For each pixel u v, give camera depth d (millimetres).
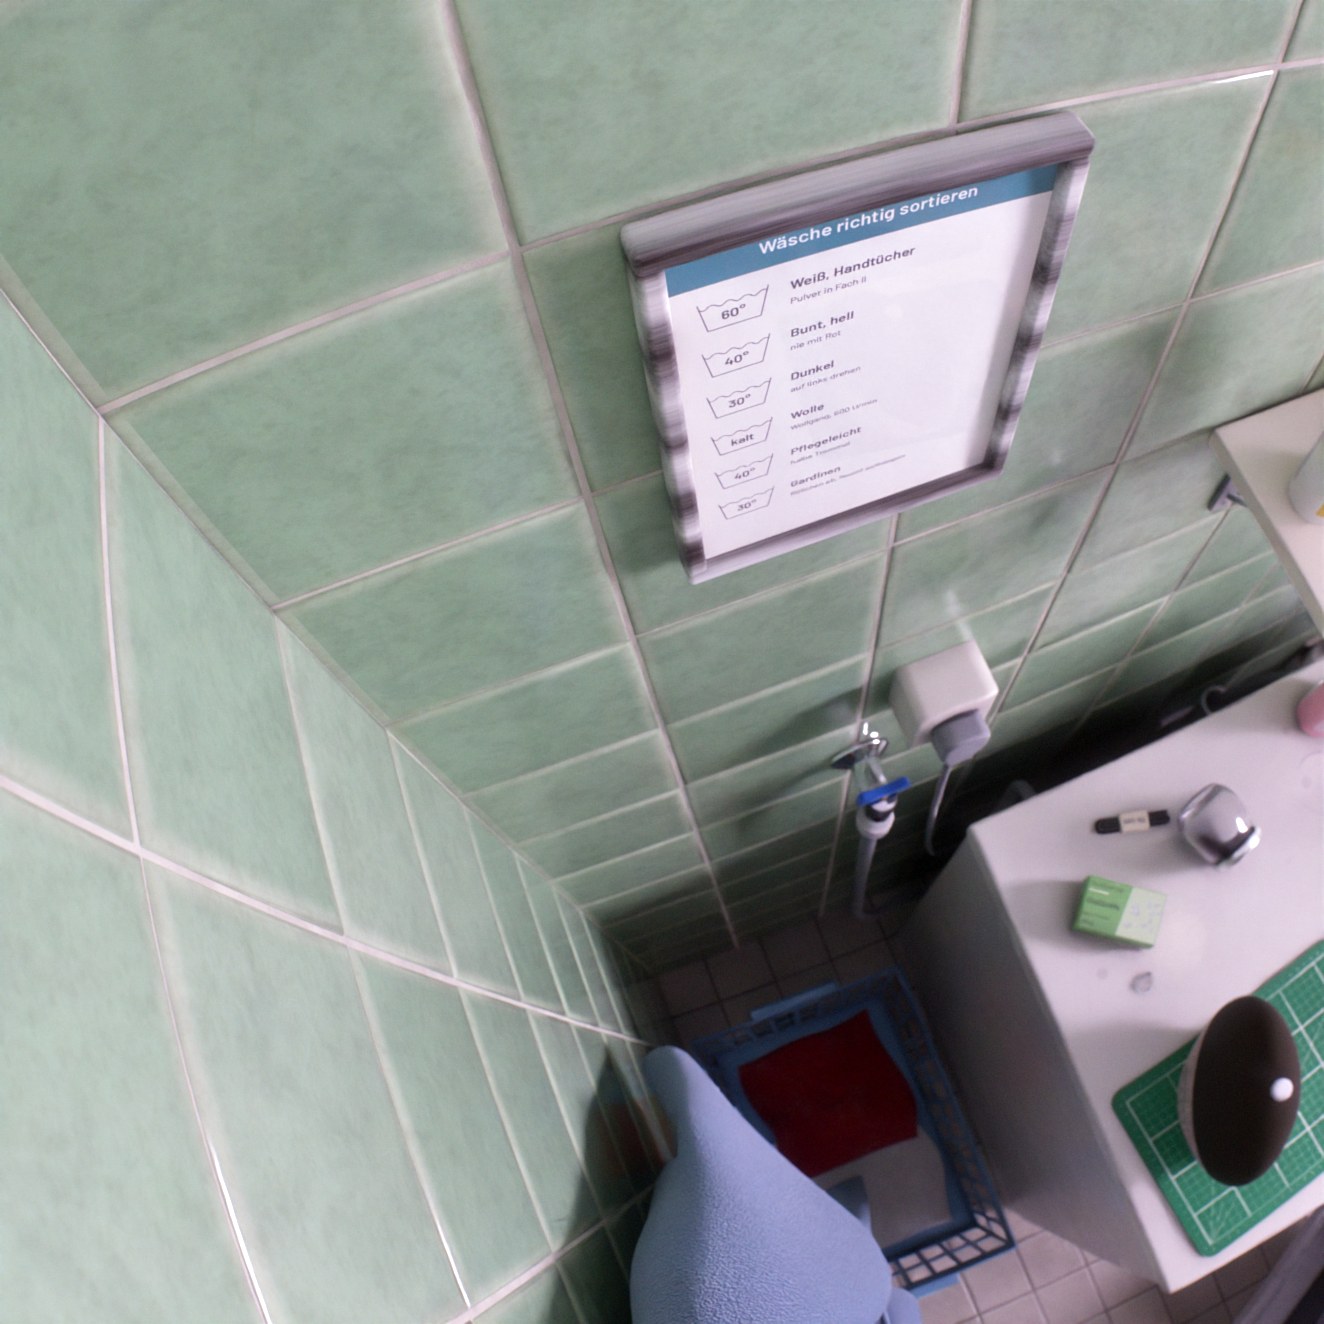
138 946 224
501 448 417
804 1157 1644
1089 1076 950
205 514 379
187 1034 230
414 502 425
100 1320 136
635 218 342
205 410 335
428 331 348
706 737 788
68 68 214
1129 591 872
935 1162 1628
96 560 280
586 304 366
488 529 464
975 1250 1555
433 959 492
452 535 454
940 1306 1509
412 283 330
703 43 289
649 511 496
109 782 244
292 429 361
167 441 339
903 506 541
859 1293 504
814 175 344
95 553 280
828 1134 1661
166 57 225
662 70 292
